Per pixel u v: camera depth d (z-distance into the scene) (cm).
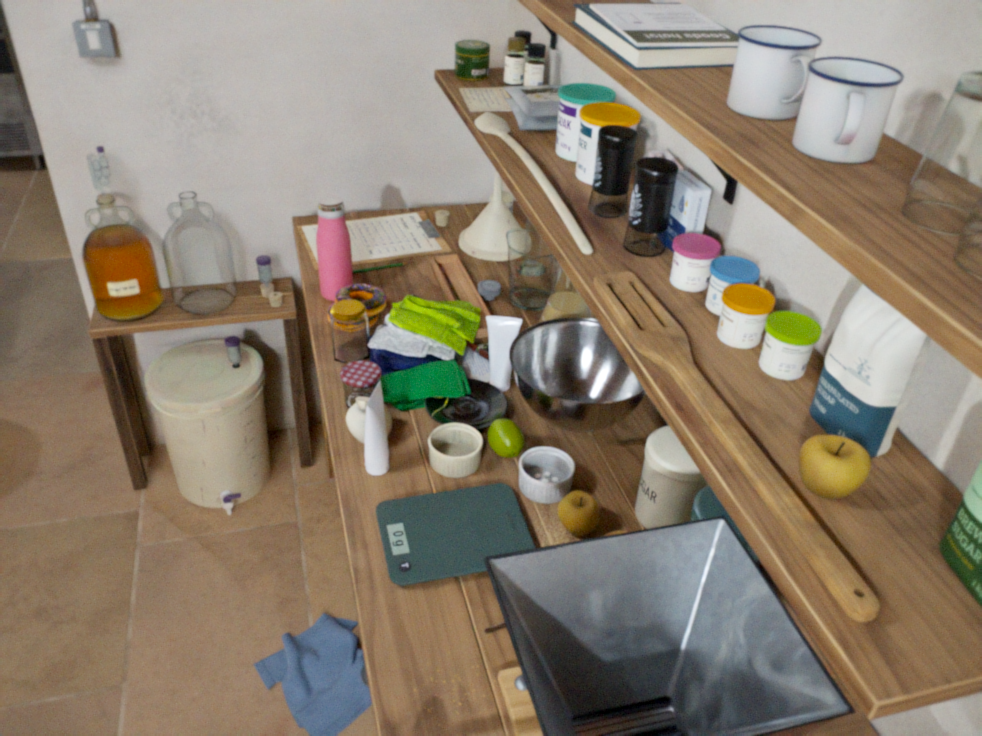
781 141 87.0
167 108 211.3
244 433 236.5
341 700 196.8
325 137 225.8
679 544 96.0
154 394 225.0
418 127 230.8
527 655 85.3
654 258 125.0
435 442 141.8
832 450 83.4
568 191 143.6
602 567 94.0
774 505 81.6
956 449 87.3
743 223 121.6
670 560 96.0
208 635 211.8
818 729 104.5
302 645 209.9
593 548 93.4
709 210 130.5
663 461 122.6
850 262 68.8
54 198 411.8
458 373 157.0
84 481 254.3
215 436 231.1
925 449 91.6
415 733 101.7
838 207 74.0
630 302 111.1
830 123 80.7
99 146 202.5
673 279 118.0
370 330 173.3
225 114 215.7
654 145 146.2
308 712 194.1
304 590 224.7
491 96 182.9
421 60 220.6
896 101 89.7
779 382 100.5
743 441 88.7
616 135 128.3
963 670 68.6
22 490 250.1
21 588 221.1
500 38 222.6
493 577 88.3
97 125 209.3
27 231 382.8
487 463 141.8
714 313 112.8
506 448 139.5
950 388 87.1
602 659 95.4
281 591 224.0
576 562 93.1
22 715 192.3
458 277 192.1
